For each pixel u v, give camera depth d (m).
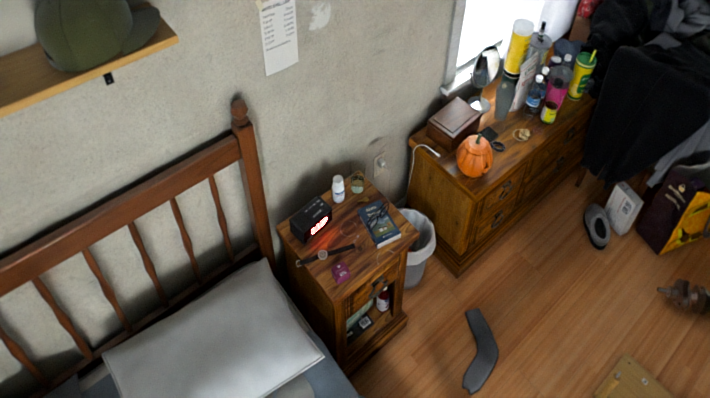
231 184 1.771
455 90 2.402
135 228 1.509
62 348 1.621
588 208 2.712
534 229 2.694
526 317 2.356
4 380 1.529
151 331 1.567
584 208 2.793
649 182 2.428
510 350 2.249
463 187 2.140
